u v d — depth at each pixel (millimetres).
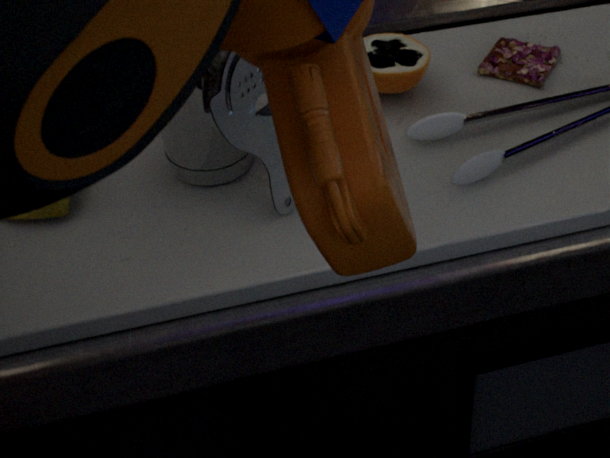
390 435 815
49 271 671
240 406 733
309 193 346
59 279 665
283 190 708
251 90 658
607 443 931
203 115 690
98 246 691
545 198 736
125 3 210
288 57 371
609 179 755
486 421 867
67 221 711
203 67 247
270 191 739
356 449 812
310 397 752
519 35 919
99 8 202
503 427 874
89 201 728
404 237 376
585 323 802
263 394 733
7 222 709
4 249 687
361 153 346
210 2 237
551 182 751
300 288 680
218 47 248
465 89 848
